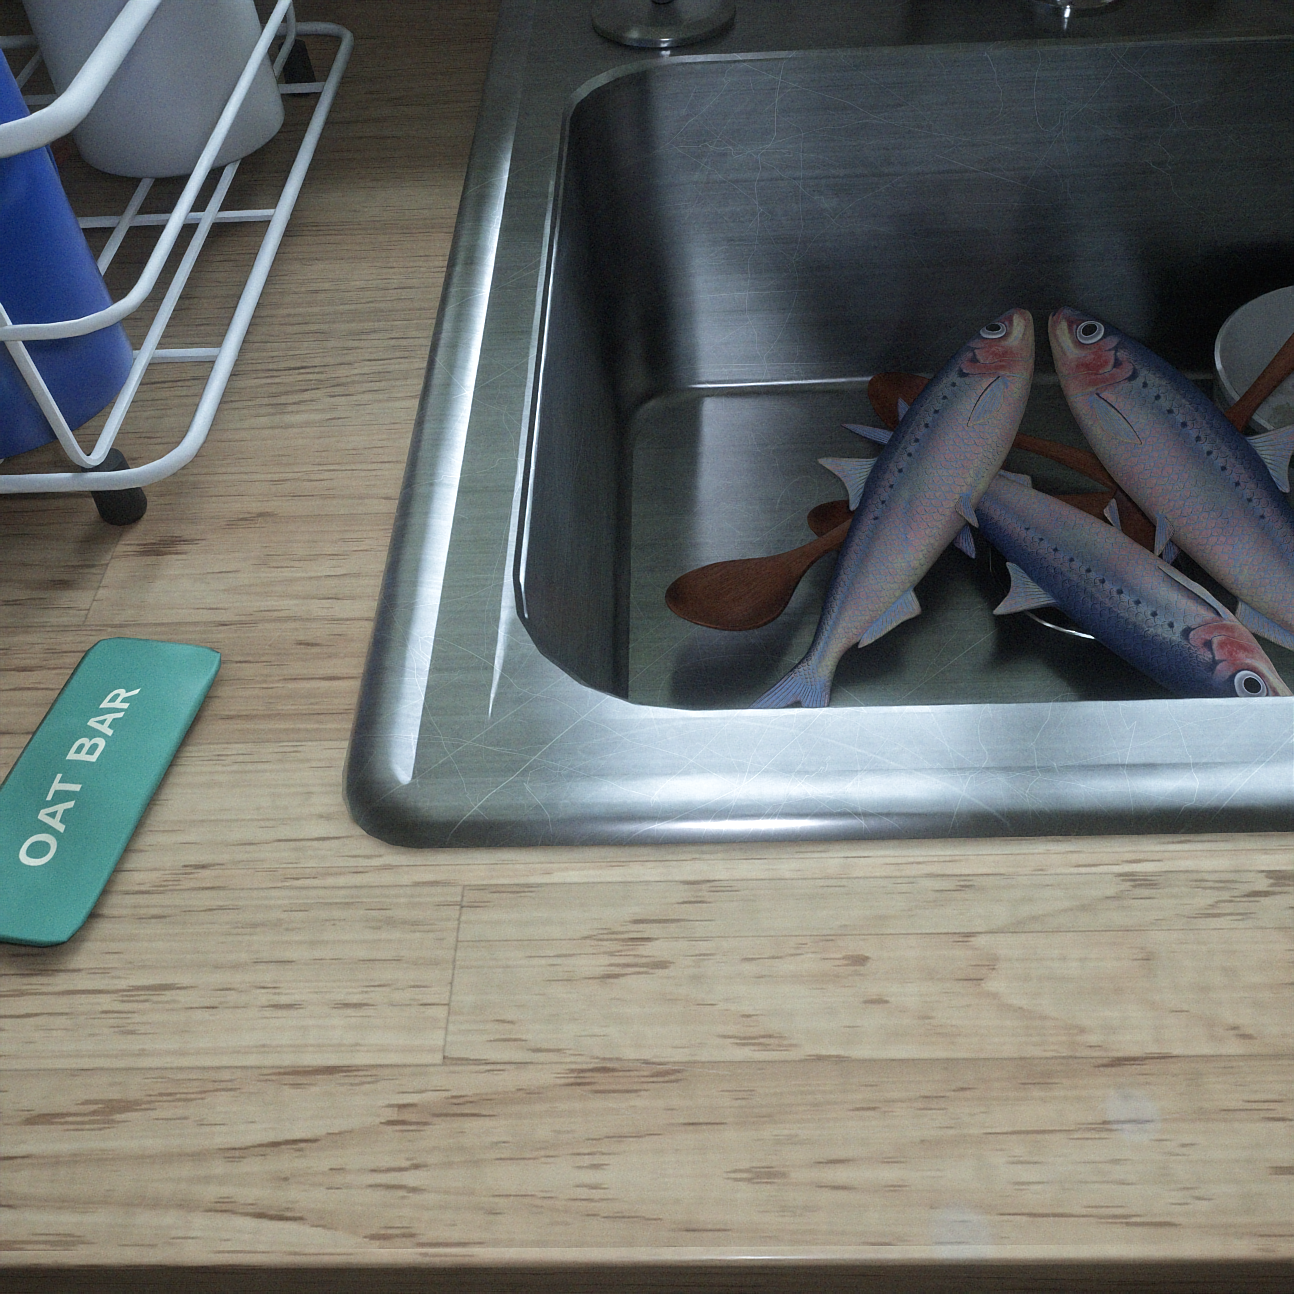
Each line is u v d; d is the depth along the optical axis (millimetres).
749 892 279
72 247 349
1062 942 267
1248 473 527
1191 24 558
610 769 301
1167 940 267
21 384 346
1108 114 576
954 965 265
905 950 268
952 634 553
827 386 674
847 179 598
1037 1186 235
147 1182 243
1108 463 557
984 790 289
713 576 555
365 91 559
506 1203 237
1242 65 560
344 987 268
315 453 390
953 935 270
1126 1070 248
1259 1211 230
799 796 291
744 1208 234
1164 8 571
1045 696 528
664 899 279
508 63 562
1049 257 625
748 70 564
